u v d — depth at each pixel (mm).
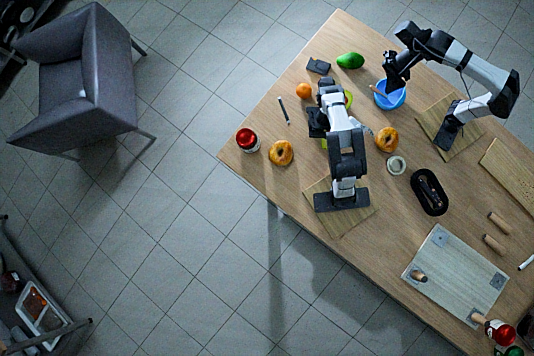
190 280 2187
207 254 2191
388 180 1259
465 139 1220
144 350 2172
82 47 1739
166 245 2235
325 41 1355
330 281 2072
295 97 1343
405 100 1284
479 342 1133
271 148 1302
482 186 1204
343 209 1237
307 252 2110
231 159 1348
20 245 2407
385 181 1260
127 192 2317
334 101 959
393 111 1285
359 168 870
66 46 1833
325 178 1277
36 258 2371
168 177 2287
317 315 2055
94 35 1683
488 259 1169
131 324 2206
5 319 2120
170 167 2293
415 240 1220
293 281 2100
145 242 2257
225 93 2302
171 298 2190
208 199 2232
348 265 2067
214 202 2224
